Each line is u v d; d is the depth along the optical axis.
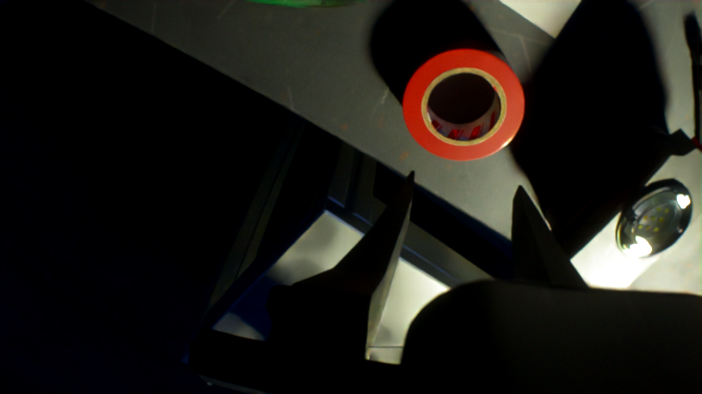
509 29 0.195
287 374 0.127
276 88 0.231
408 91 0.204
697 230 0.255
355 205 0.329
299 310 0.114
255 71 0.226
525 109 0.221
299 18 0.205
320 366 0.125
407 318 0.368
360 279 0.126
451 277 0.351
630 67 0.194
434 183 0.259
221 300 0.459
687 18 0.167
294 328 0.124
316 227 0.312
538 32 0.193
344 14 0.202
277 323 0.125
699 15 0.164
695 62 0.175
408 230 0.357
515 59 0.204
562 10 0.182
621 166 0.196
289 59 0.220
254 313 0.390
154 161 1.360
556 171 0.242
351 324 0.115
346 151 0.368
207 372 0.122
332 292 0.113
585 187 0.222
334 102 0.233
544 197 0.255
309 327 0.122
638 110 0.208
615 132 0.211
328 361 0.121
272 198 0.719
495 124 0.209
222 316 0.403
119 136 1.309
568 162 0.237
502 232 0.277
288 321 0.122
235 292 0.416
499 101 0.207
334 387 0.124
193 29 0.212
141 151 1.339
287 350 0.120
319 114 0.239
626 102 0.207
